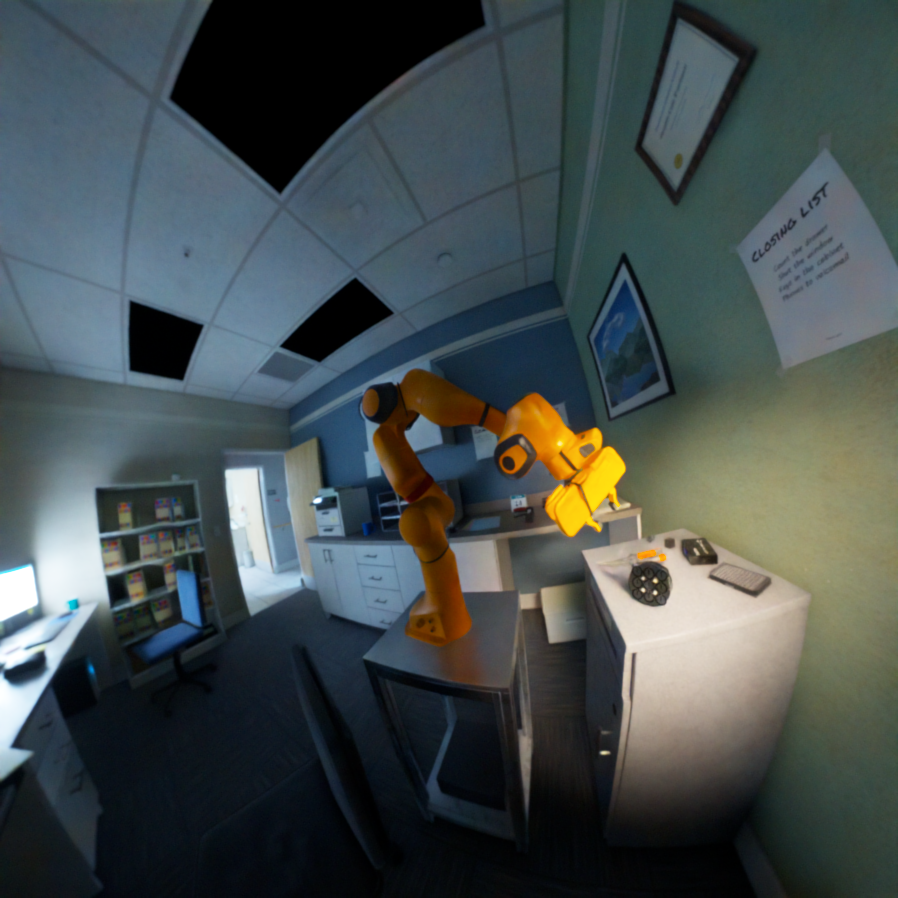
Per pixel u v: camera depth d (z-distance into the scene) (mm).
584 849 258
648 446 844
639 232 500
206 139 323
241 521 4434
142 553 1030
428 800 447
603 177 533
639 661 300
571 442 394
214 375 1674
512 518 1541
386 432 624
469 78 411
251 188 567
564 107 486
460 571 1412
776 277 167
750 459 313
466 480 2004
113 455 986
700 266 331
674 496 670
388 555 1637
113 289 512
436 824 417
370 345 2215
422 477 622
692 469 548
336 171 664
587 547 1597
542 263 1470
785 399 209
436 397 520
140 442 1225
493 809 396
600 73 271
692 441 534
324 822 252
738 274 241
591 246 855
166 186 362
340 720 295
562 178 810
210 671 1055
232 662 1211
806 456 177
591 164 554
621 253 647
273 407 2873
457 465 2036
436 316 2002
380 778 591
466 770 497
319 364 2254
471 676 395
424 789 453
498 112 530
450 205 966
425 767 643
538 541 1757
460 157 715
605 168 497
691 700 241
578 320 1417
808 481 174
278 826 217
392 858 298
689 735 227
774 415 238
